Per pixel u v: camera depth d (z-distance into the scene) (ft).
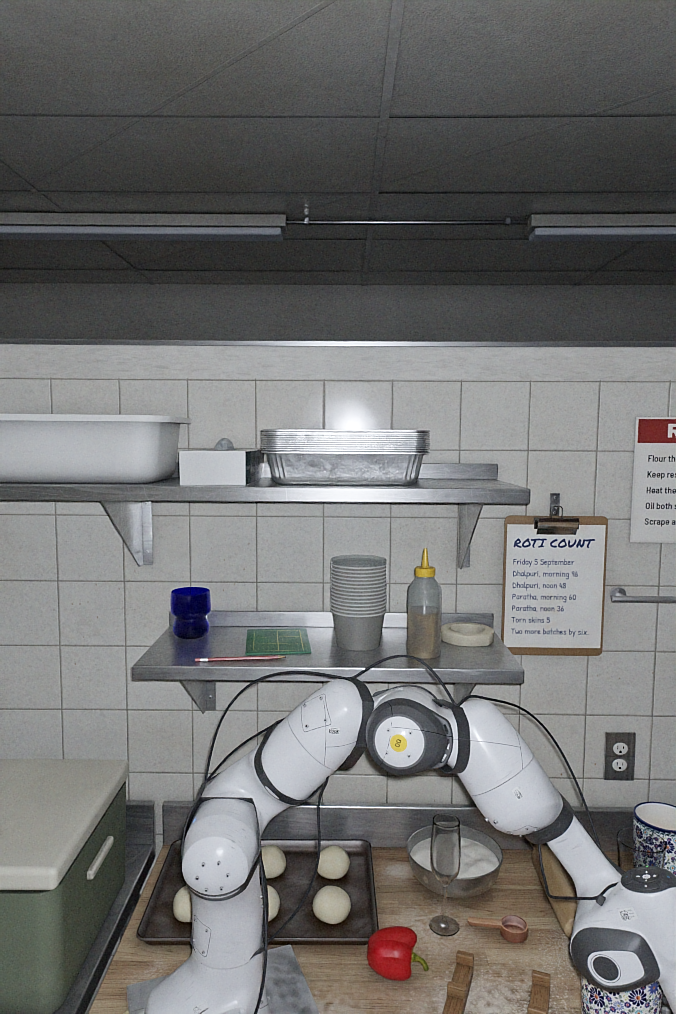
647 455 5.239
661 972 3.086
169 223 9.312
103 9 4.933
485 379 5.219
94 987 4.255
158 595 5.420
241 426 5.279
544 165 7.659
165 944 4.448
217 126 6.745
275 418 5.269
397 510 5.328
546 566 5.279
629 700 5.454
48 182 8.271
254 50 5.423
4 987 3.887
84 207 9.156
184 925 4.638
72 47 5.415
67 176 8.074
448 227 9.896
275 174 7.945
